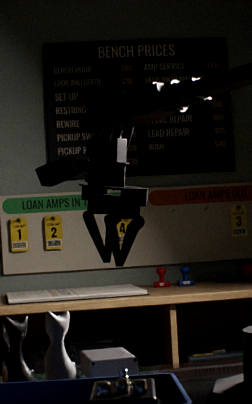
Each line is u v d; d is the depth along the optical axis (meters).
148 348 2.920
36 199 2.884
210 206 2.957
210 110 2.963
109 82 2.922
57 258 2.889
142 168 2.930
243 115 2.993
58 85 2.900
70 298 2.523
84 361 1.275
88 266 2.901
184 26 2.974
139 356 2.916
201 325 2.945
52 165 1.210
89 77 2.914
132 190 1.195
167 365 2.621
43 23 2.913
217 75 1.151
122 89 2.927
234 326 2.959
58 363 1.209
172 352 2.528
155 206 2.933
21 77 2.900
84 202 2.904
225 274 2.973
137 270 2.935
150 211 2.931
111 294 2.543
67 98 2.903
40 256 2.882
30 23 2.908
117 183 1.251
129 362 1.227
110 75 2.923
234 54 2.994
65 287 2.904
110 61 2.924
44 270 2.882
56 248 2.875
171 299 2.505
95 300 2.489
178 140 2.947
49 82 2.897
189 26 2.976
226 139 2.968
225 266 2.974
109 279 2.923
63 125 2.900
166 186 2.954
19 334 1.169
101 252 1.288
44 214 2.886
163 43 2.948
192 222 2.948
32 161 2.899
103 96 2.919
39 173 1.217
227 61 2.976
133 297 2.515
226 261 2.974
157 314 2.758
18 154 2.894
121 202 1.201
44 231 2.885
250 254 2.971
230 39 2.994
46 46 2.898
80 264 2.898
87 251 2.902
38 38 2.910
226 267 2.974
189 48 2.959
